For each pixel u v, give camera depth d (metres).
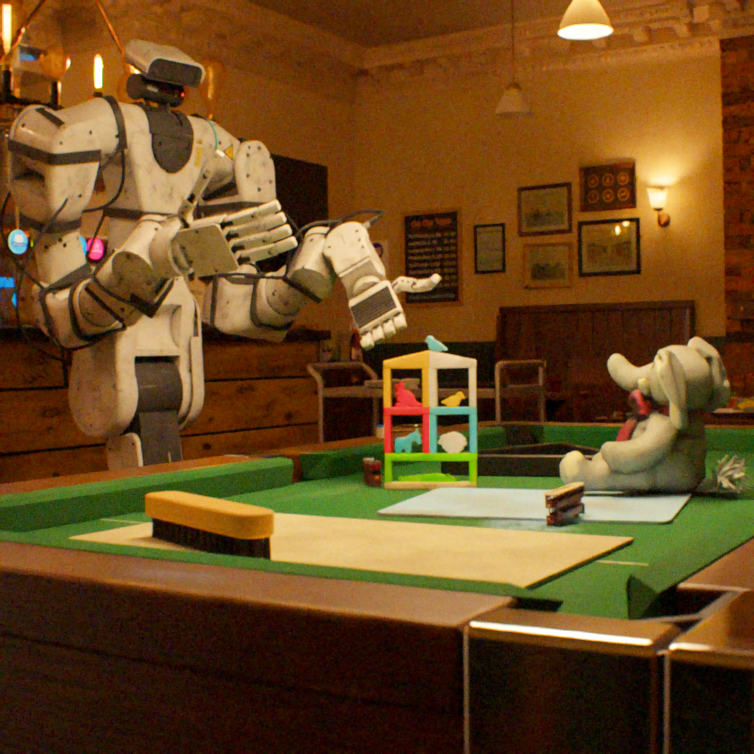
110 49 6.973
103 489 1.502
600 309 7.830
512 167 8.203
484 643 0.696
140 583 0.848
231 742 0.813
